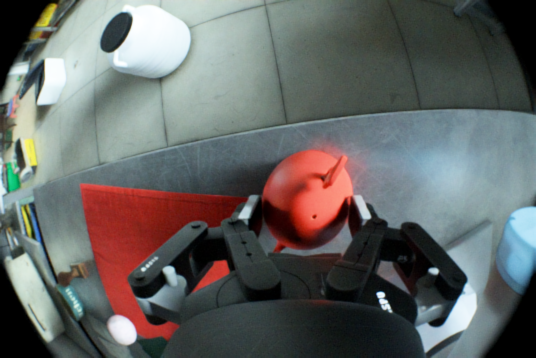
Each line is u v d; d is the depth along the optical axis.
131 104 1.251
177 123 1.201
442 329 0.150
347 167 0.230
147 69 0.971
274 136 0.240
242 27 1.052
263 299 0.074
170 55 0.991
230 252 0.103
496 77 0.758
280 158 0.242
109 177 0.297
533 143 0.151
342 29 0.957
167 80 1.178
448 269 0.077
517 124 0.163
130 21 0.716
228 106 1.130
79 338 0.473
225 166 0.255
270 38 1.036
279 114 1.087
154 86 1.200
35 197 0.392
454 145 0.200
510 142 0.173
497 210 0.191
